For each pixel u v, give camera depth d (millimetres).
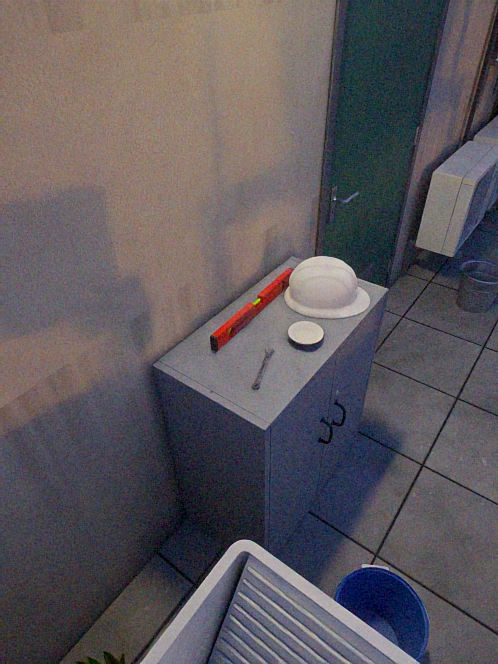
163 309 1241
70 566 1341
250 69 1160
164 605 1622
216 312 1463
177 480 1680
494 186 3239
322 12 1316
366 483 1978
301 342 1335
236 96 1156
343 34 1429
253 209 1412
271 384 1218
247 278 1540
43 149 804
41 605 1299
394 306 2968
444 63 2316
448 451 2097
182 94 1012
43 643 1378
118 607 1620
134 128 943
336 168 1771
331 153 1665
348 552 1751
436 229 2816
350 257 2274
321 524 1840
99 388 1153
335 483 1982
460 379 2448
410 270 3299
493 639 1520
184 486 1665
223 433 1244
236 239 1398
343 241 2117
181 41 956
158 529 1705
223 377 1242
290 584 889
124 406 1263
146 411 1356
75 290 977
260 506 1352
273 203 1493
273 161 1401
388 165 2218
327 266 1416
